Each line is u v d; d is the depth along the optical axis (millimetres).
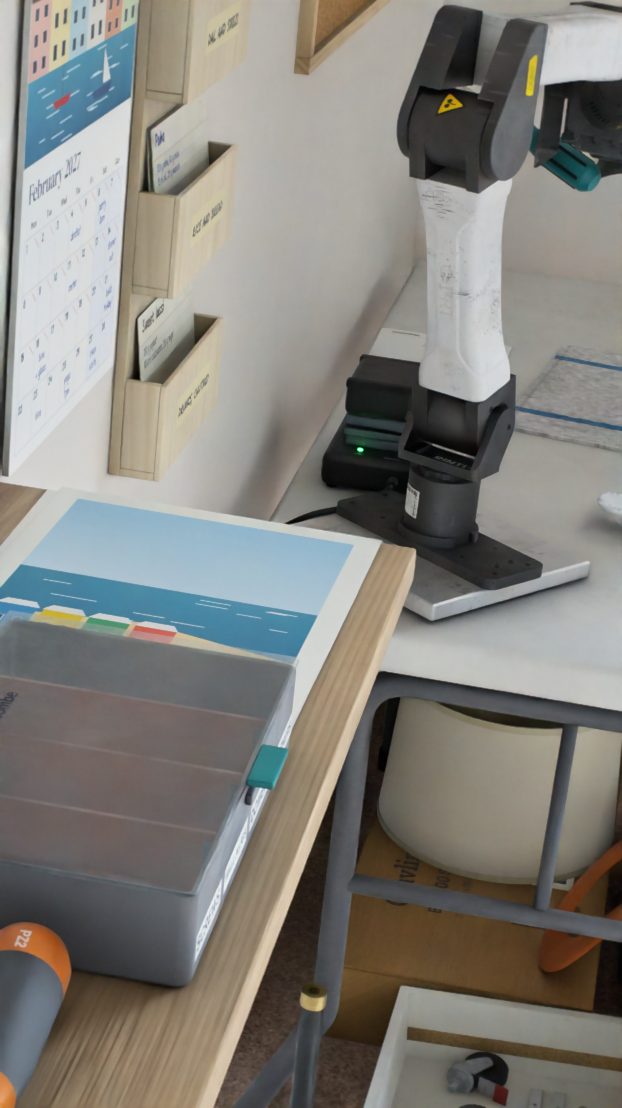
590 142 2111
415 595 1859
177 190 1504
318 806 941
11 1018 727
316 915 2775
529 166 3082
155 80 1412
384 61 2547
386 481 2107
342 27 2140
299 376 2295
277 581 1143
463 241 1816
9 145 1177
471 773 2664
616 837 3032
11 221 1203
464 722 2653
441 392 1905
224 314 1841
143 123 1425
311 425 2436
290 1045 2067
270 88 1882
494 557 1925
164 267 1456
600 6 1955
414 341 2584
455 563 1904
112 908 792
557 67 1844
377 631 1104
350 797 1960
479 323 1864
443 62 1781
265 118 1882
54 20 1196
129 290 1466
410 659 1837
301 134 2072
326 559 1176
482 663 1826
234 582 1137
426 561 1928
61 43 1216
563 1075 2475
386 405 2110
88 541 1167
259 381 2061
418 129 1784
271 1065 2081
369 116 2498
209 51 1450
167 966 797
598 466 2254
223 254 1796
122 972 801
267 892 869
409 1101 2427
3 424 1250
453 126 1766
